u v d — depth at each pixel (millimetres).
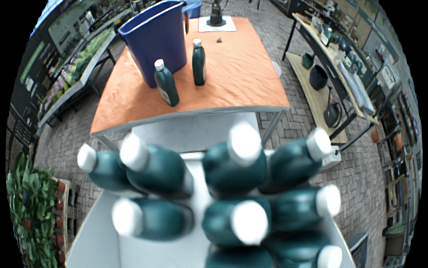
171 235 192
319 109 1408
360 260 672
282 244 210
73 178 1387
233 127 1284
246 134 165
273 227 251
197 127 1292
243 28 987
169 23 497
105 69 2204
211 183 226
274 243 241
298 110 1632
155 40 516
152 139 1269
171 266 308
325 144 161
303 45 2303
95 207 245
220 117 1321
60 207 873
